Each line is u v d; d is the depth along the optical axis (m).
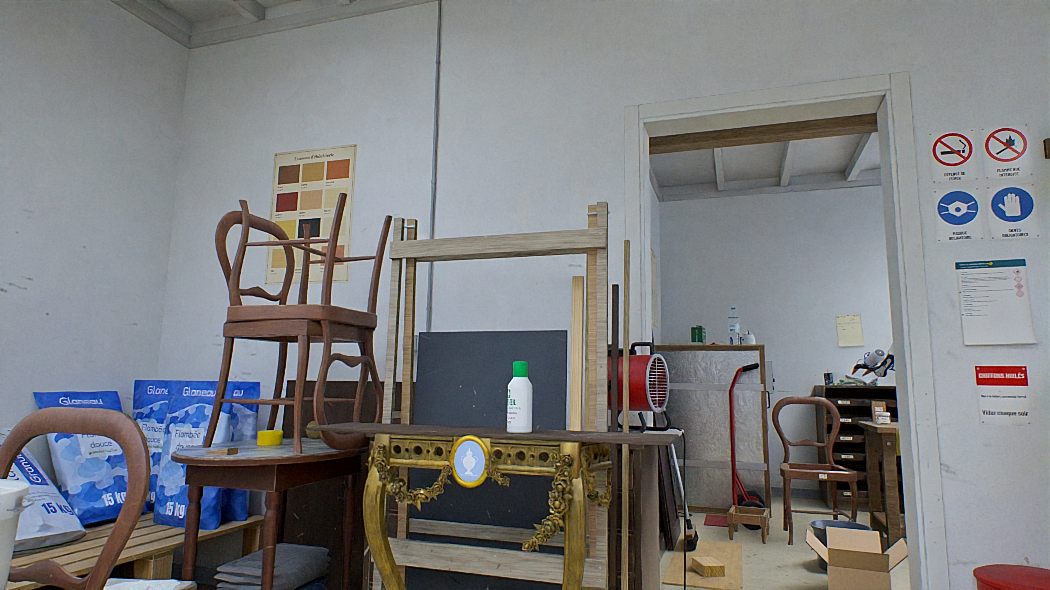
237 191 3.347
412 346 2.188
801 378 5.831
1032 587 1.808
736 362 5.003
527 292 2.751
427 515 2.175
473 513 2.125
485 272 2.828
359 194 3.101
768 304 6.013
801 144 5.314
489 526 2.040
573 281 2.183
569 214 2.742
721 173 5.769
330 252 2.266
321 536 2.833
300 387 2.184
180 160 3.508
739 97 2.568
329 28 3.309
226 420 2.736
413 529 2.120
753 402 4.922
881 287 5.730
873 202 5.852
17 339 2.697
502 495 2.105
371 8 3.191
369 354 2.491
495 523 2.095
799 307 5.923
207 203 3.401
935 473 2.172
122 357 3.155
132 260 3.225
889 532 3.744
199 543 3.103
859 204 5.887
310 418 2.975
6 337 2.657
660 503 3.958
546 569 1.844
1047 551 2.056
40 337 2.786
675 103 2.649
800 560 3.611
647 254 2.669
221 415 2.738
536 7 2.939
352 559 2.764
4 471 1.331
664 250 6.398
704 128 2.738
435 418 2.231
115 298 3.129
